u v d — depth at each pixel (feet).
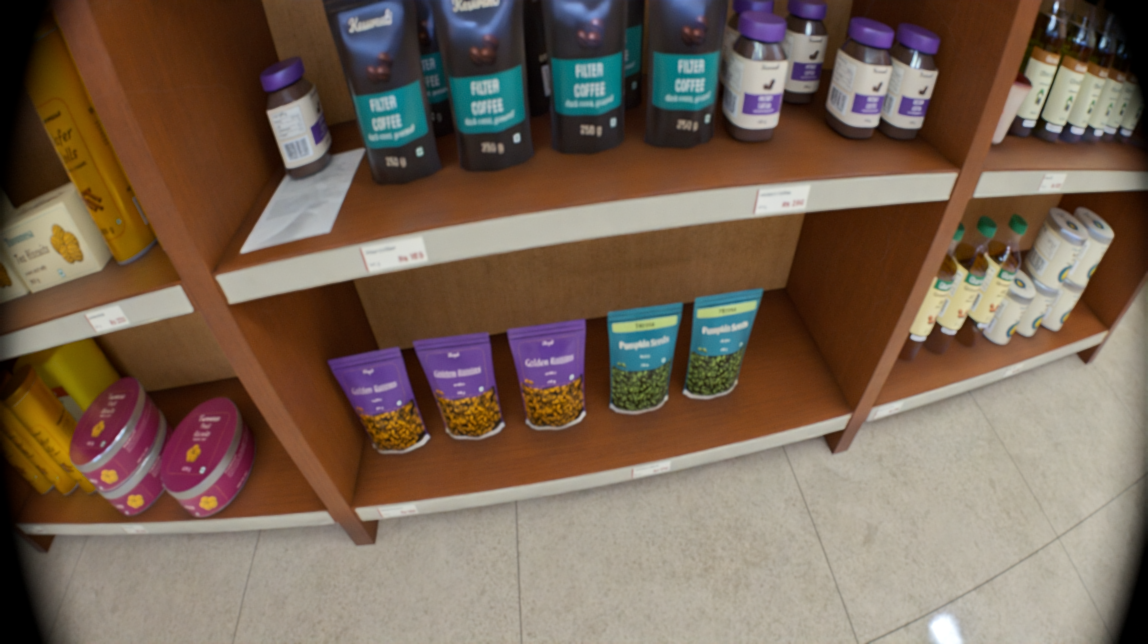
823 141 1.750
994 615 2.043
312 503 2.381
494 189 1.585
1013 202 3.164
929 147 1.740
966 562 2.269
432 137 1.642
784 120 1.880
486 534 2.671
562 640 2.276
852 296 2.513
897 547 2.404
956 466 2.680
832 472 2.773
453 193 1.587
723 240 2.996
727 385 2.656
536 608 2.387
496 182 1.616
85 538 2.524
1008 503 2.447
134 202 1.468
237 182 1.584
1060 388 2.963
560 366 2.367
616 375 2.529
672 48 1.497
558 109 1.627
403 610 2.383
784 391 2.726
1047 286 2.583
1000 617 2.028
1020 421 2.826
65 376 2.187
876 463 2.776
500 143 1.584
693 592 2.392
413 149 1.591
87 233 1.435
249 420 2.764
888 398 2.625
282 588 2.435
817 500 2.663
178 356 2.825
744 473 2.830
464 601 2.418
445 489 2.433
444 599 2.426
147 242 1.552
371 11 1.346
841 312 2.640
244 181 1.633
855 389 2.551
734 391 2.753
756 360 2.898
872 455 2.817
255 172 1.716
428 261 1.527
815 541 2.500
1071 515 2.295
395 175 1.628
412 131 1.557
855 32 1.570
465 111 1.525
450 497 2.416
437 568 2.541
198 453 2.301
